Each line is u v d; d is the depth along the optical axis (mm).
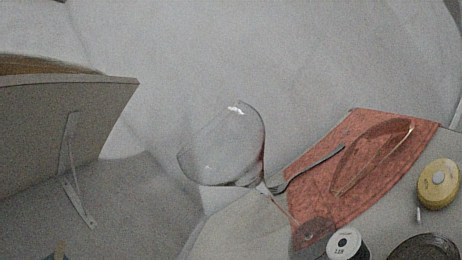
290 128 424
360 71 348
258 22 391
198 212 522
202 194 525
